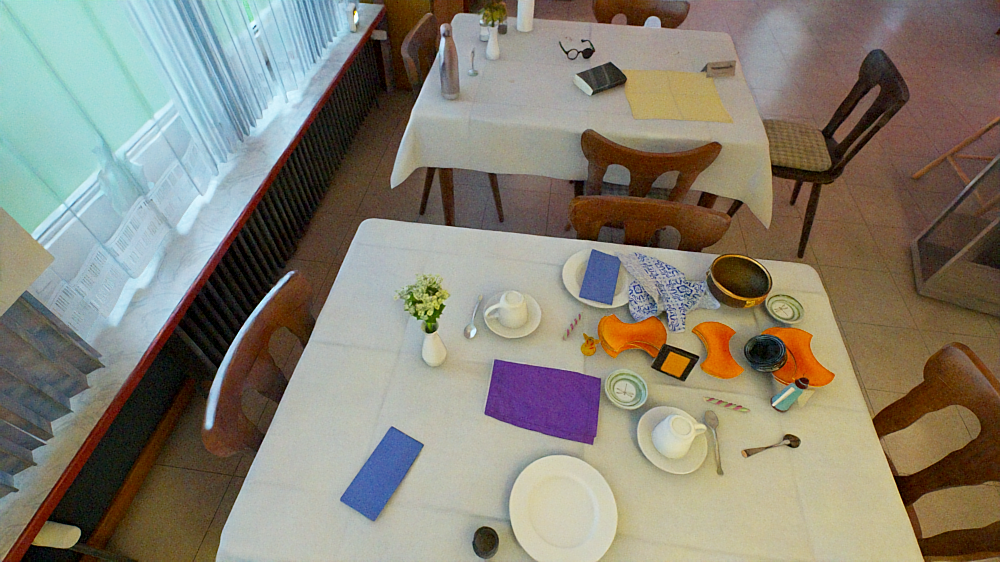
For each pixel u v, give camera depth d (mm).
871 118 1960
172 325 1364
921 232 2486
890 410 1238
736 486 951
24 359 1054
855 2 4329
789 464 981
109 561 1507
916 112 3202
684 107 1811
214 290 1634
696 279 1285
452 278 1273
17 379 1029
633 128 1721
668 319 1188
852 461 986
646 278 1251
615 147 1559
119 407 1216
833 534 900
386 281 1264
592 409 1036
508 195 2618
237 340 1090
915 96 3329
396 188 2640
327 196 2590
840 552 881
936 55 3714
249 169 1782
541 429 1012
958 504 1652
